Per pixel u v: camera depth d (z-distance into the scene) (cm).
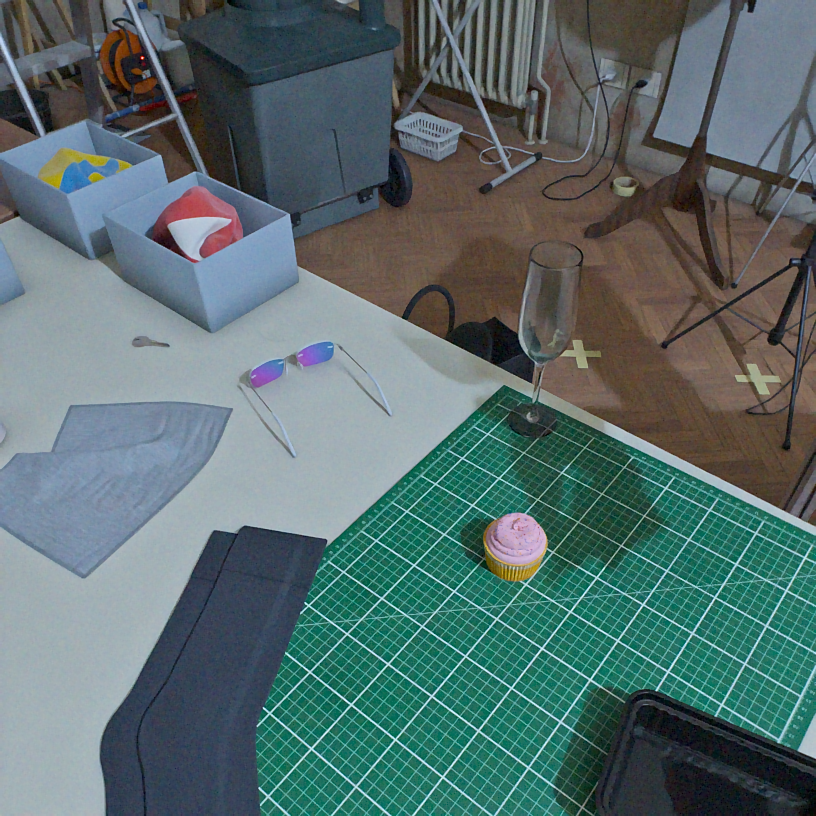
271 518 79.6
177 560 76.2
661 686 65.5
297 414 90.3
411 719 64.0
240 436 88.0
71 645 69.9
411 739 62.8
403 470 83.8
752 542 75.7
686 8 250.4
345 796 59.9
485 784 60.2
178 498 81.7
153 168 114.7
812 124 242.4
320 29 220.6
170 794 59.6
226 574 73.6
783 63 238.3
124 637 70.3
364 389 93.1
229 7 221.2
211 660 67.5
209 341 100.3
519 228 264.3
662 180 240.0
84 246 112.7
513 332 169.1
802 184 257.8
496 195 280.6
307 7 220.6
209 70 231.9
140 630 70.8
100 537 78.2
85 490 82.7
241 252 98.3
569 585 72.7
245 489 82.4
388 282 243.4
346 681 66.5
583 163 296.5
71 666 68.4
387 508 79.7
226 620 70.3
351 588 73.1
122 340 100.9
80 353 99.2
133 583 74.4
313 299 106.3
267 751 62.4
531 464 83.6
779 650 67.6
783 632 68.8
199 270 94.5
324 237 263.0
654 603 71.2
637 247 254.4
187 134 193.6
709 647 68.0
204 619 70.4
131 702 65.3
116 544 77.5
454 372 94.9
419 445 86.4
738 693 65.0
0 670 68.3
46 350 99.8
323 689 66.0
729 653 67.5
